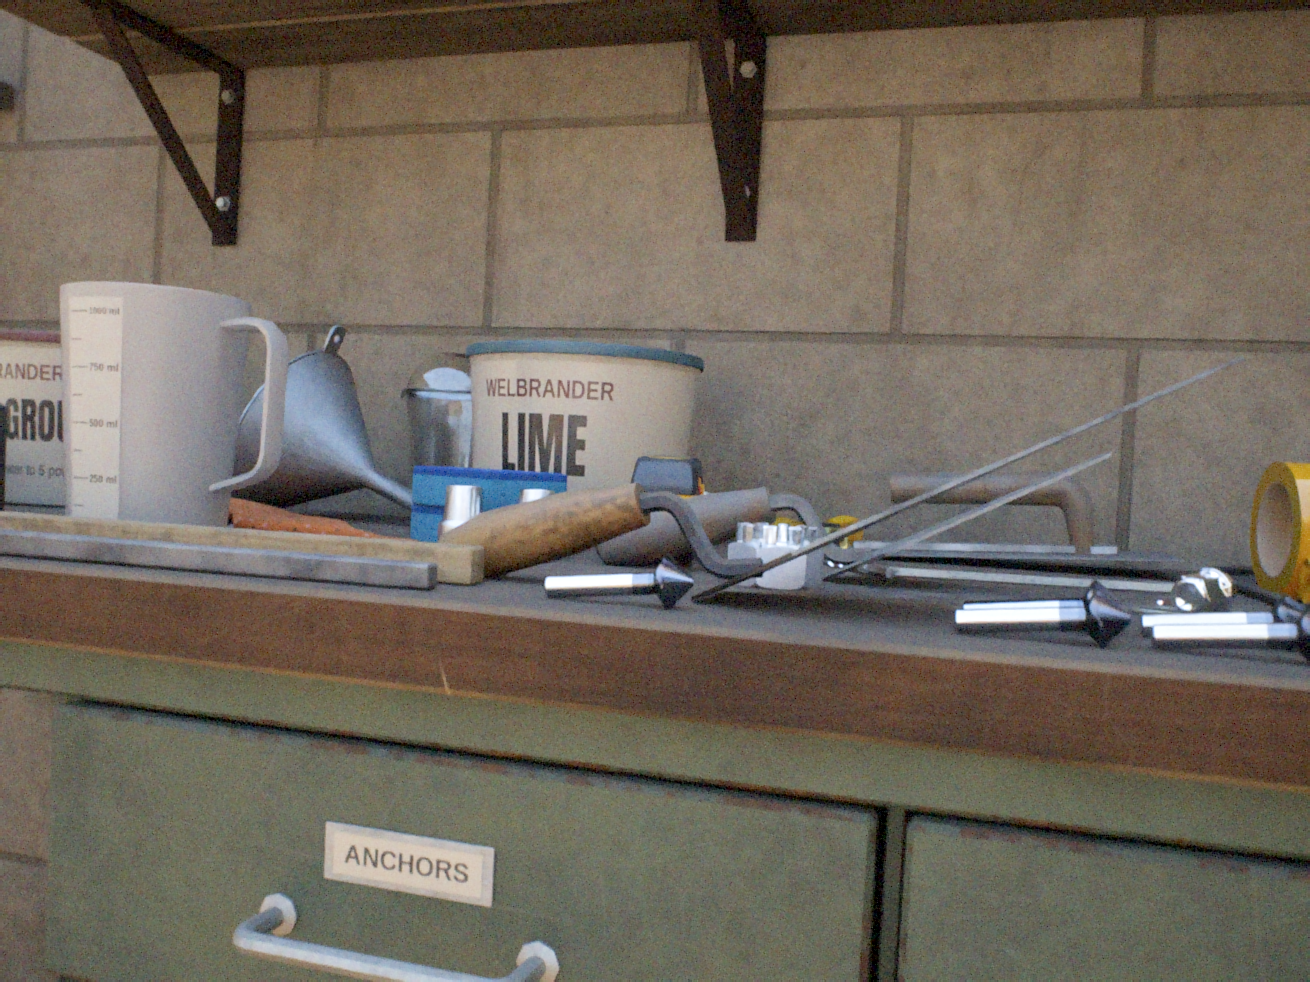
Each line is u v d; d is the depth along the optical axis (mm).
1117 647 460
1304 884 415
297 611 509
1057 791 444
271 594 513
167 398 687
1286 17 973
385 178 1221
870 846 462
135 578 534
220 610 521
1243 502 986
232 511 914
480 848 508
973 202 1049
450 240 1199
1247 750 400
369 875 523
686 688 458
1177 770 406
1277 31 975
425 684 492
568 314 1162
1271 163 978
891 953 482
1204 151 993
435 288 1205
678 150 1128
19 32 1361
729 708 453
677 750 487
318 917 533
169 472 692
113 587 537
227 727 551
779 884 471
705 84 995
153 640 531
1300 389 972
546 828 500
